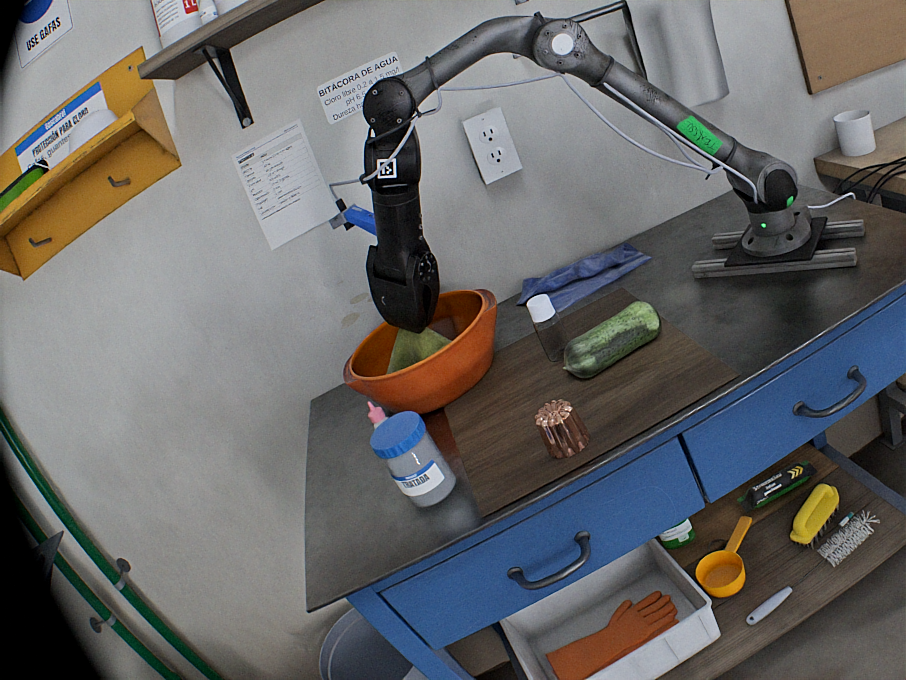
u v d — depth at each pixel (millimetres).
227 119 838
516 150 1111
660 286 1024
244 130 860
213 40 675
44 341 703
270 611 1052
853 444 1757
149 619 824
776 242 948
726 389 742
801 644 1271
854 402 901
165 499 893
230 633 1005
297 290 974
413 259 788
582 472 677
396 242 775
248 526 1001
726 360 794
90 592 722
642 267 1106
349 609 1151
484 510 653
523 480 685
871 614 1287
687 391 757
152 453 868
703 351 823
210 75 801
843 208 1092
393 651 1171
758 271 967
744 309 890
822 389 861
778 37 1302
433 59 718
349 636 1094
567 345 831
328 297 1006
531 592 723
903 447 1732
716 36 1235
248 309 933
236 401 951
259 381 968
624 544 771
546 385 852
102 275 763
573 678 1082
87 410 776
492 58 1044
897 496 1345
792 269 945
